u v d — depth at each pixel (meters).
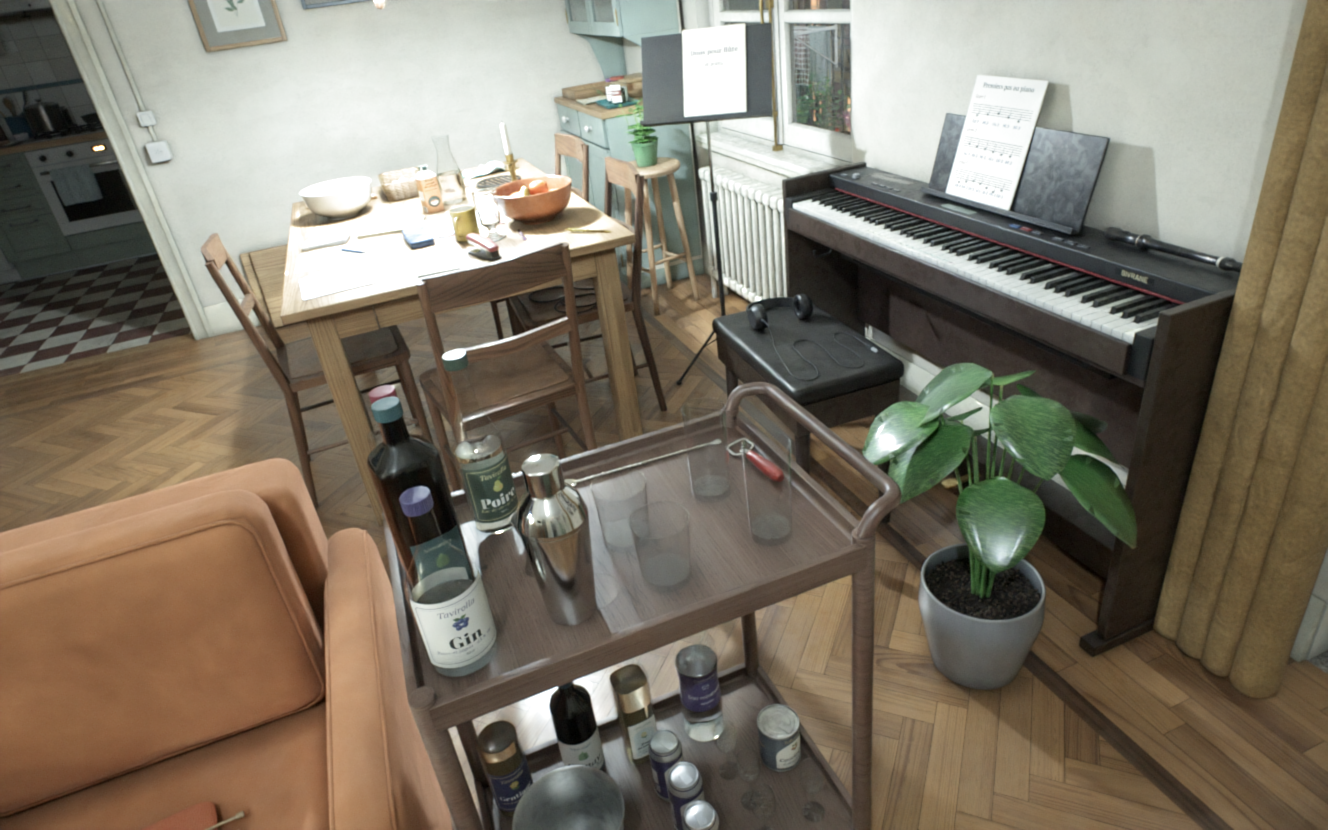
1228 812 1.405
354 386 2.280
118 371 3.938
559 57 4.296
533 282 1.946
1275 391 1.373
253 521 1.130
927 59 2.219
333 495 2.685
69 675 1.102
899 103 2.381
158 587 1.091
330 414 3.230
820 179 2.525
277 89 3.887
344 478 2.775
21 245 5.622
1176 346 1.406
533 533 0.904
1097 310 1.564
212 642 1.149
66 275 5.736
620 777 1.470
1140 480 1.532
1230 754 1.499
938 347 2.421
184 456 3.063
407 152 4.215
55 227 5.644
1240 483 1.471
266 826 1.115
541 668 0.900
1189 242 1.648
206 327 4.189
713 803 1.402
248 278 4.137
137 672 1.137
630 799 1.428
